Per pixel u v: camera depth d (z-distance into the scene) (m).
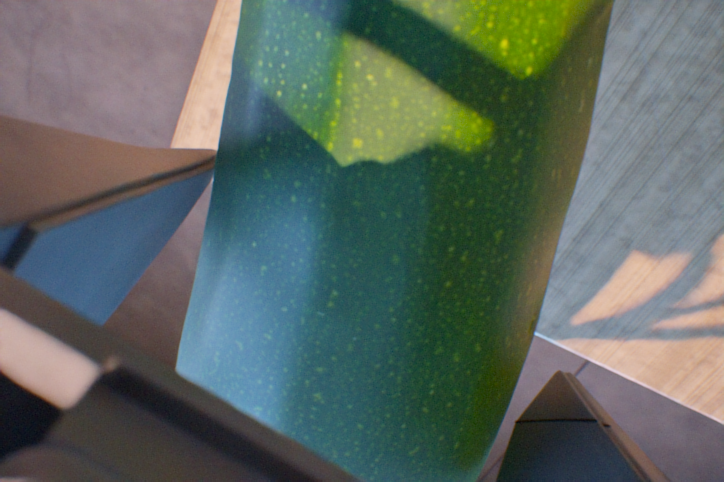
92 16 1.193
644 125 0.295
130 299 1.496
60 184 0.071
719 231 0.311
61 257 0.071
